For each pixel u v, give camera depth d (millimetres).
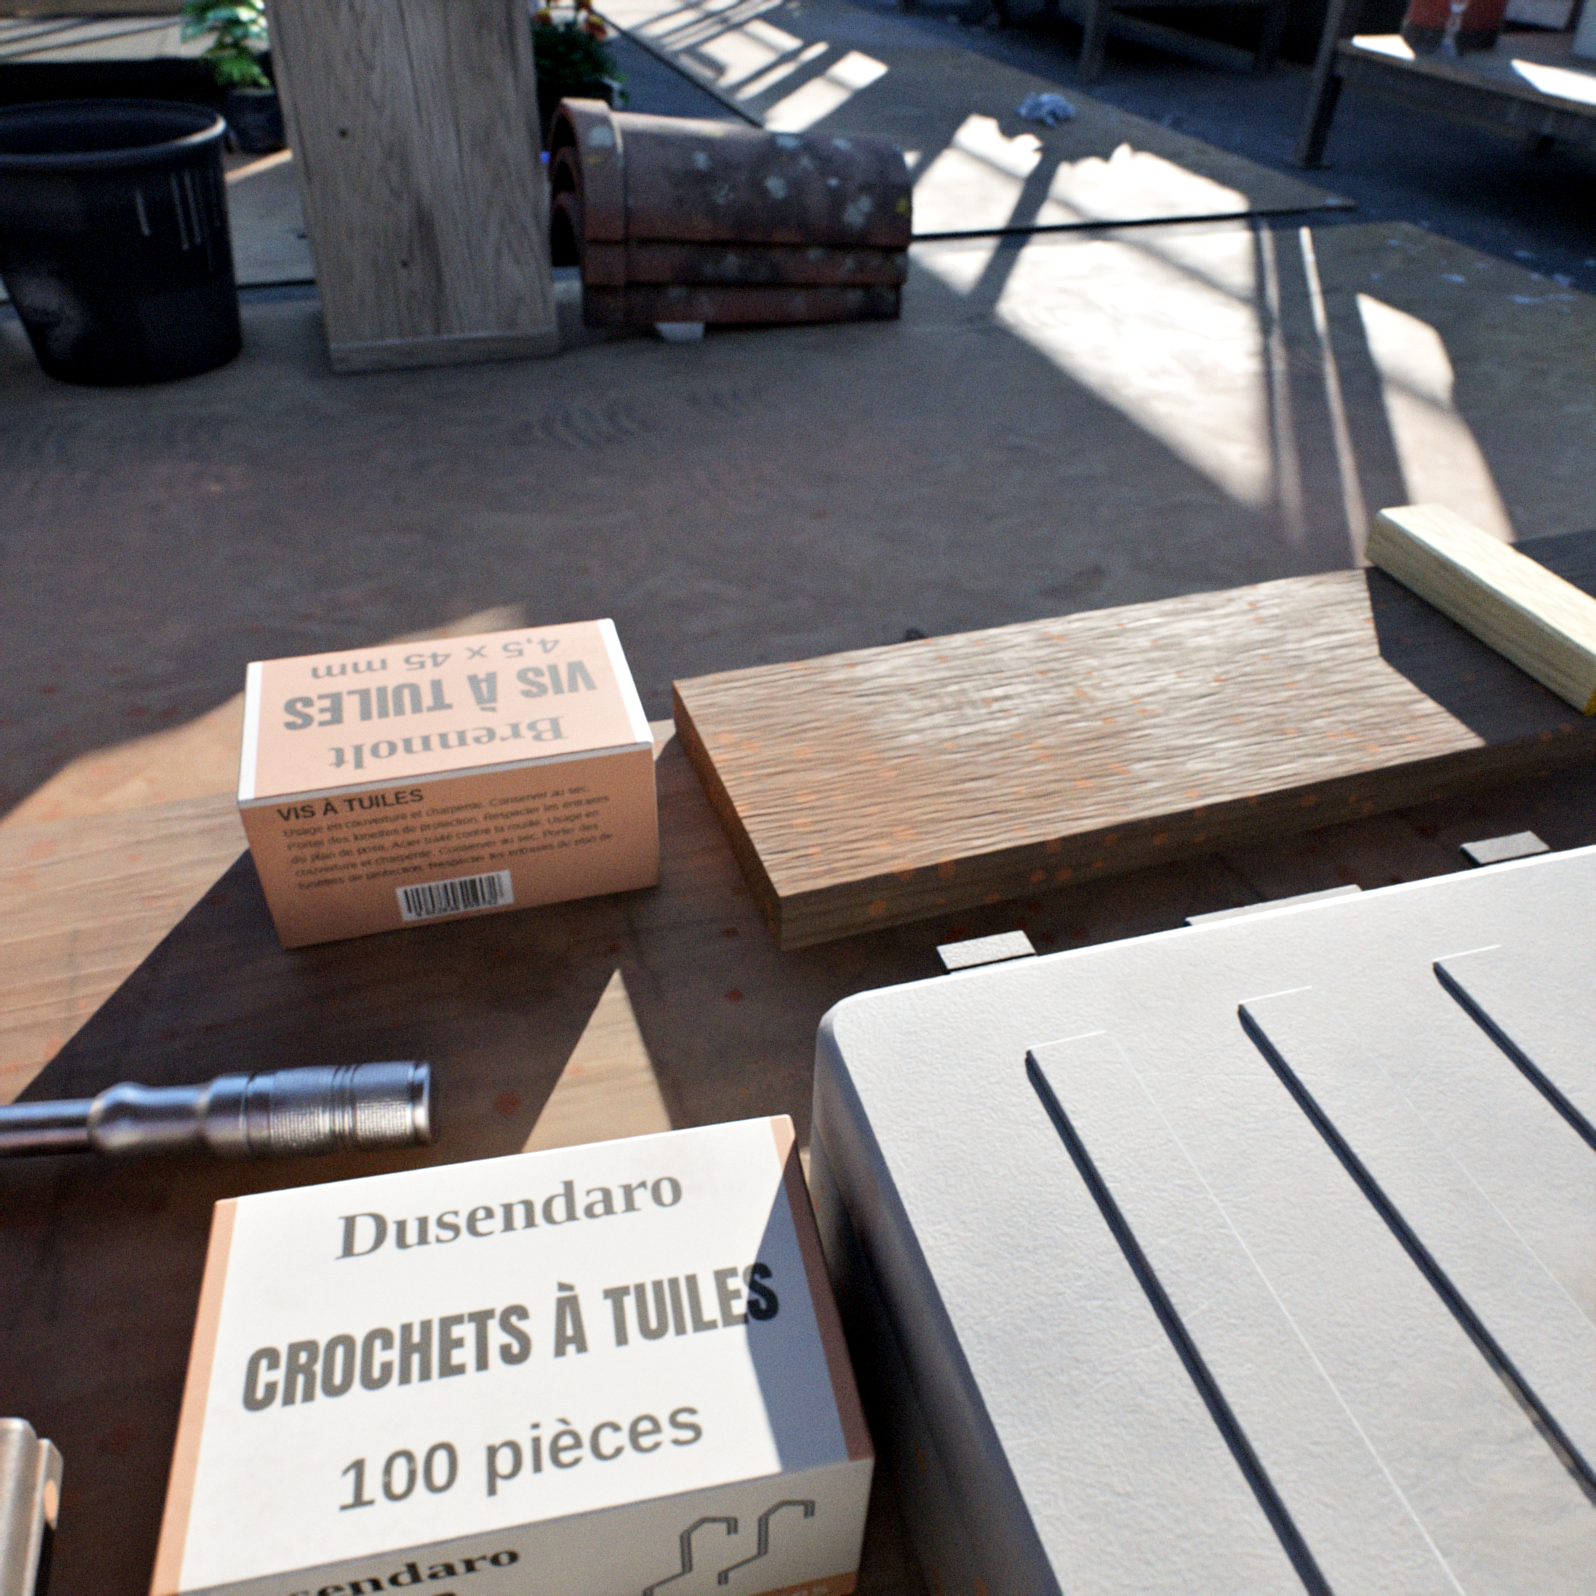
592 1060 429
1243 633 606
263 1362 274
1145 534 1207
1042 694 561
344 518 1195
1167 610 622
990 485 1284
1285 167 2468
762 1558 279
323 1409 266
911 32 3665
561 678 485
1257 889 504
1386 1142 299
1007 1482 240
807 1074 427
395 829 446
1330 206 2210
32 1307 356
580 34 2192
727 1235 300
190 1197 384
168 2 2399
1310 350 1619
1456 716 555
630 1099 417
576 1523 251
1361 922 361
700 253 1544
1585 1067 318
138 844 510
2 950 463
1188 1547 231
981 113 2766
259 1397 268
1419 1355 260
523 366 1514
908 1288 277
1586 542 690
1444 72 2125
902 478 1292
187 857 504
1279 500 1272
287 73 1290
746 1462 260
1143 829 495
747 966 465
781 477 1288
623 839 478
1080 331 1659
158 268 1370
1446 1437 247
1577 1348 260
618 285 1527
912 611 1084
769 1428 265
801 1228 302
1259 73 3265
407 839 450
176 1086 390
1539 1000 336
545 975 459
